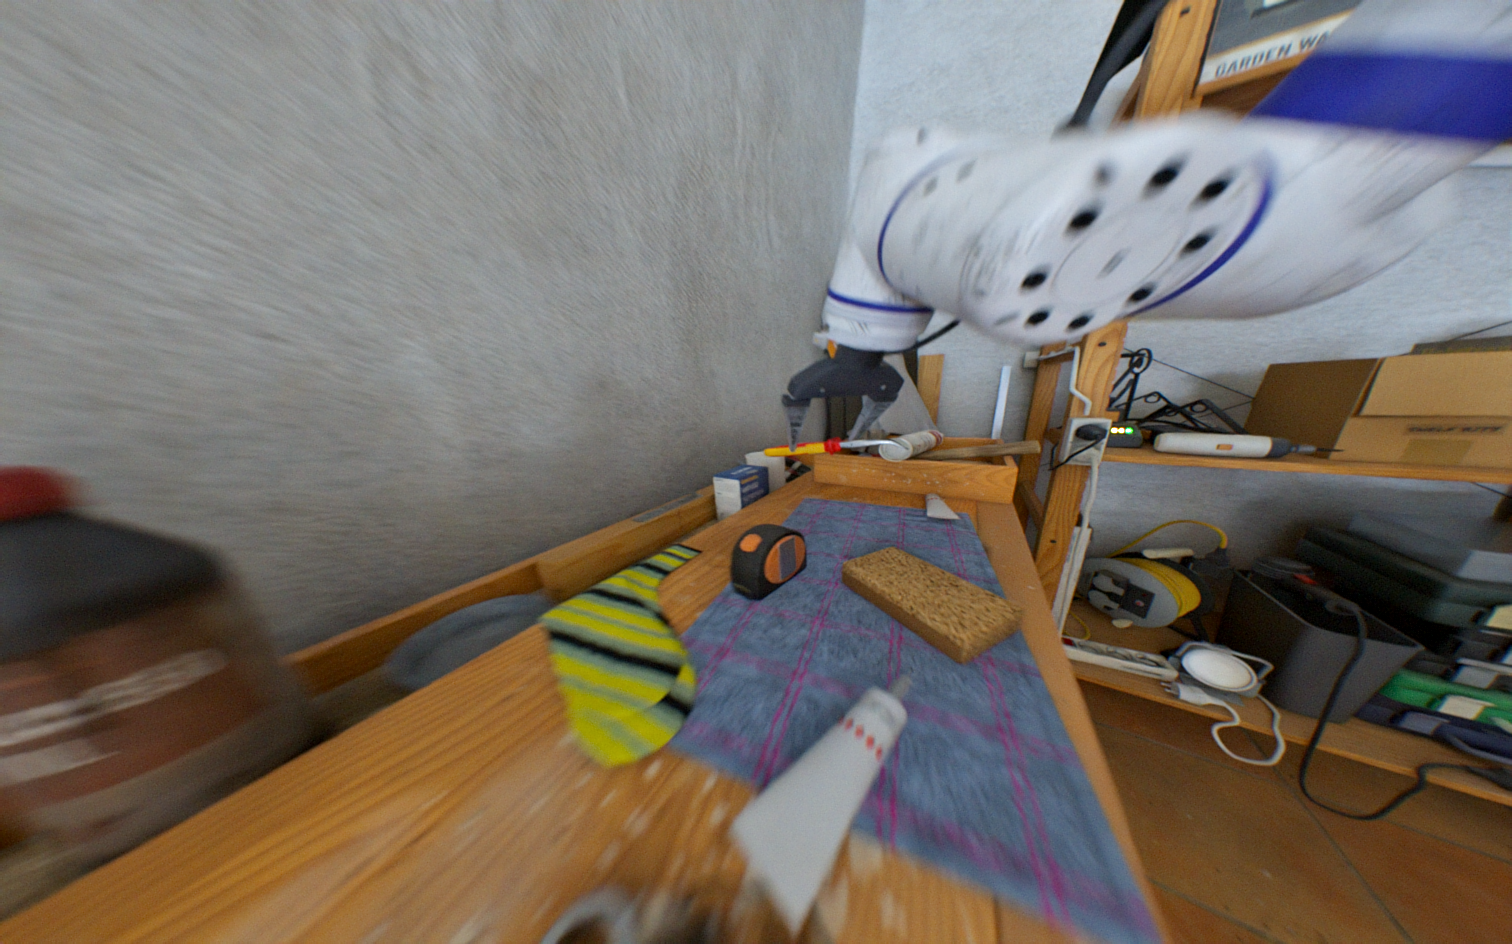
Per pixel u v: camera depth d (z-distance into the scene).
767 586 0.281
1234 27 0.486
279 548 0.256
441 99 0.302
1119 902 0.113
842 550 0.362
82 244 0.188
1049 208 0.125
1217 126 0.112
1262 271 0.171
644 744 0.168
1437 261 0.691
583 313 0.432
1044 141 0.146
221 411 0.229
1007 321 0.164
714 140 0.590
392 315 0.291
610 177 0.440
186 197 0.210
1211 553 0.785
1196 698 0.696
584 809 0.147
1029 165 0.138
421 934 0.114
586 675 0.212
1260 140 0.154
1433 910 0.532
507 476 0.380
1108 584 0.876
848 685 0.199
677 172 0.531
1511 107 0.122
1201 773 0.725
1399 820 0.639
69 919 0.120
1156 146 0.113
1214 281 0.173
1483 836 0.614
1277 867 0.584
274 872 0.130
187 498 0.224
